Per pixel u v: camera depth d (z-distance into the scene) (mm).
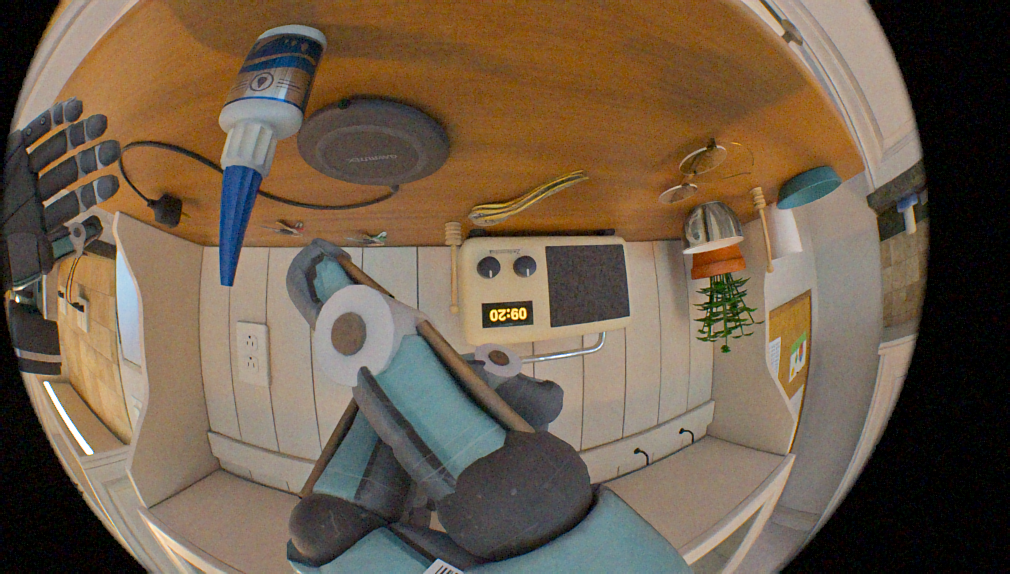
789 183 202
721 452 313
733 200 288
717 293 383
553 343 459
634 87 125
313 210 294
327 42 96
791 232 253
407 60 113
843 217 428
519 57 113
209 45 75
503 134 176
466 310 357
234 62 90
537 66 118
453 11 89
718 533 114
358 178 200
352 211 305
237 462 321
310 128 138
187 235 365
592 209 325
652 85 121
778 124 120
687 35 83
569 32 96
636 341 469
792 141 132
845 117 197
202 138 137
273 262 454
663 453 404
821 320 517
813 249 621
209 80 94
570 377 445
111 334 338
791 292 552
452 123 163
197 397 341
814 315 542
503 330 347
